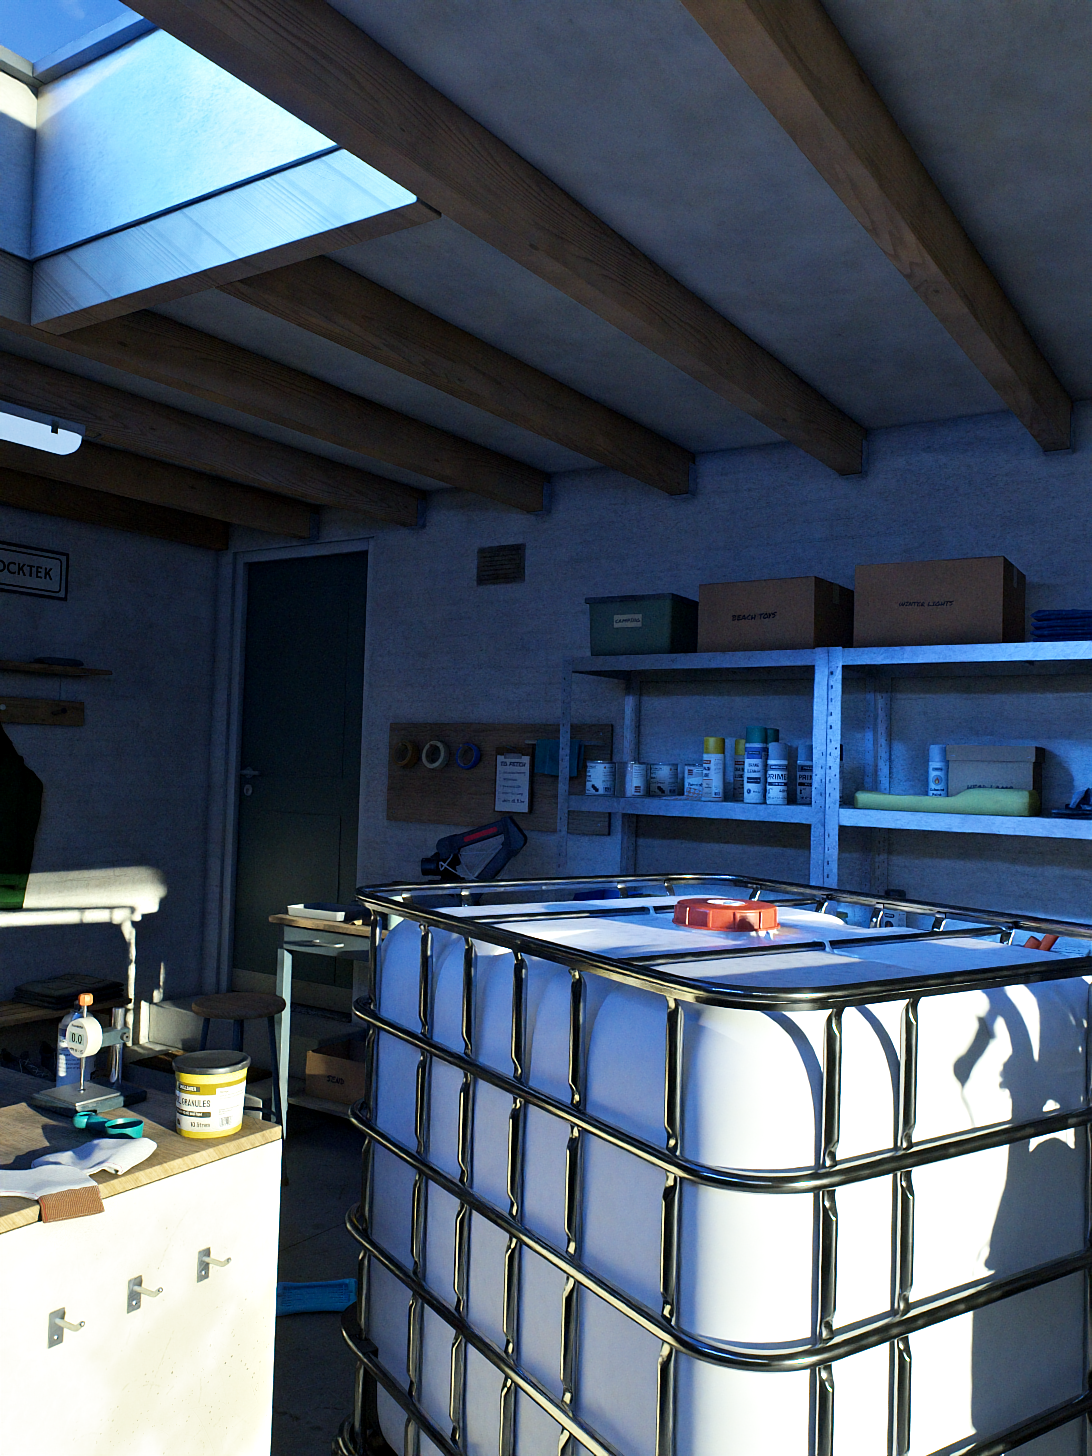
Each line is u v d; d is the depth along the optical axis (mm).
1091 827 2853
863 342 2936
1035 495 3395
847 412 3510
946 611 3122
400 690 4730
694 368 2739
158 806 5122
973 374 3145
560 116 1953
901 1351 1492
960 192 2167
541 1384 1684
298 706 5118
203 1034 3837
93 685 4846
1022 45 1727
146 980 5074
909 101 1879
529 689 4372
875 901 2485
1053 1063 1709
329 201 2077
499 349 3063
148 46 2371
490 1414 1834
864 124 1801
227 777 5316
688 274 2563
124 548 4969
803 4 1586
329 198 2077
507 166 2047
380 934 2238
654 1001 1605
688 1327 1453
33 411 3206
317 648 5069
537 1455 1717
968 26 1687
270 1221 1819
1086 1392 1704
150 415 3591
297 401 3277
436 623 4640
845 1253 1461
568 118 1958
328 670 5026
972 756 3266
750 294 2660
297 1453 2392
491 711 4467
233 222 2220
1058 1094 1713
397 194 1985
